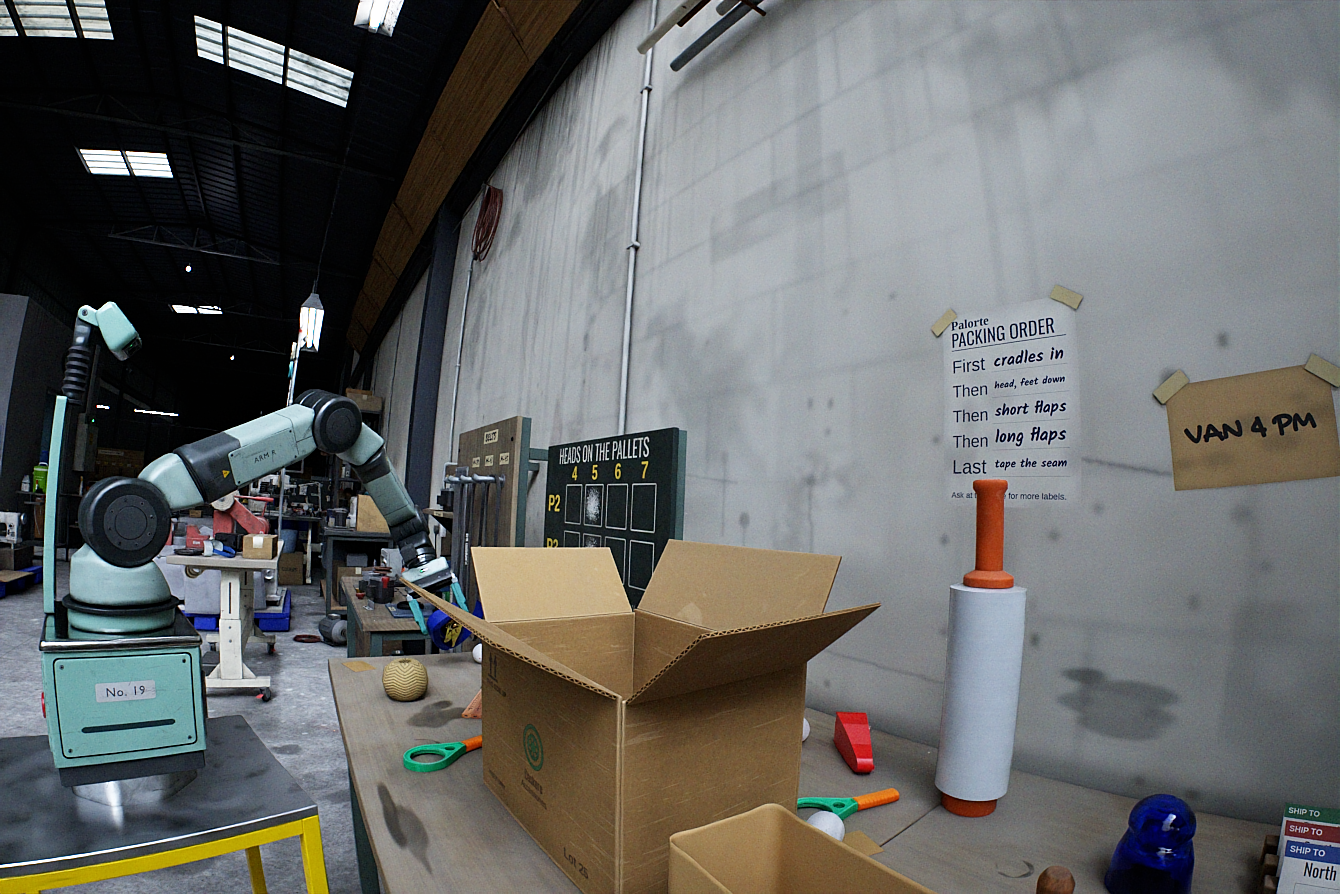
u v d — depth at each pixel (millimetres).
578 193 2043
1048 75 697
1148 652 560
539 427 2075
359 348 7792
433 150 3314
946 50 843
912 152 901
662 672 378
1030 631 688
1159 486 576
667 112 1585
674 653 706
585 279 1892
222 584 2262
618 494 1029
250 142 6435
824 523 999
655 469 941
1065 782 609
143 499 548
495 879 431
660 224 1541
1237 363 507
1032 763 650
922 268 878
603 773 413
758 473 1145
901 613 855
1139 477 597
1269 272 474
